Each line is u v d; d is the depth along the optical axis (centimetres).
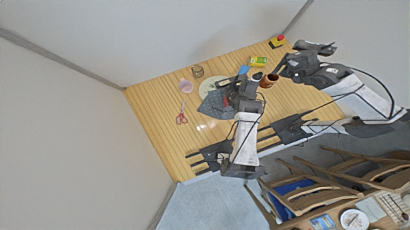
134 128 70.6
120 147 51.7
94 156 39.0
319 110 81.8
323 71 35.0
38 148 28.0
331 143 157.0
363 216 77.6
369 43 55.3
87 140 40.0
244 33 72.3
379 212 78.7
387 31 49.5
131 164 51.9
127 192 42.4
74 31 40.6
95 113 49.9
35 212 22.5
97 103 54.4
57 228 23.8
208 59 86.1
